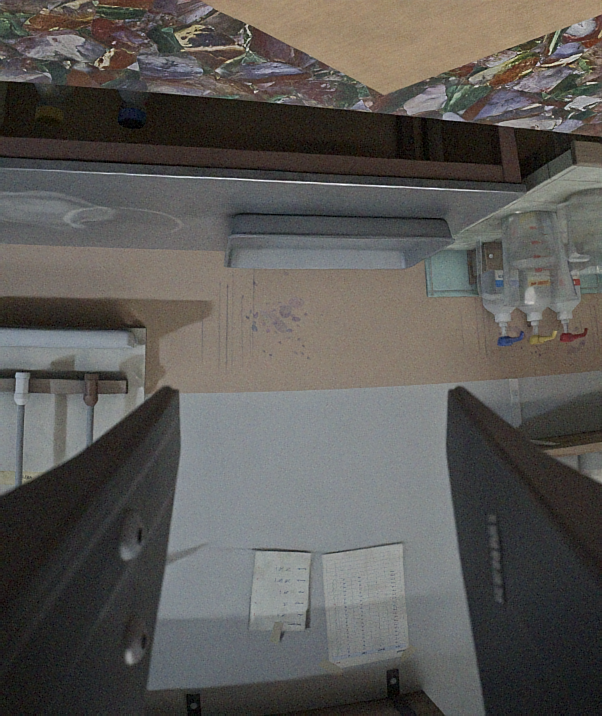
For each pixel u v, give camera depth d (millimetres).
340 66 463
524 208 996
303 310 1195
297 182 784
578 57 470
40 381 984
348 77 491
